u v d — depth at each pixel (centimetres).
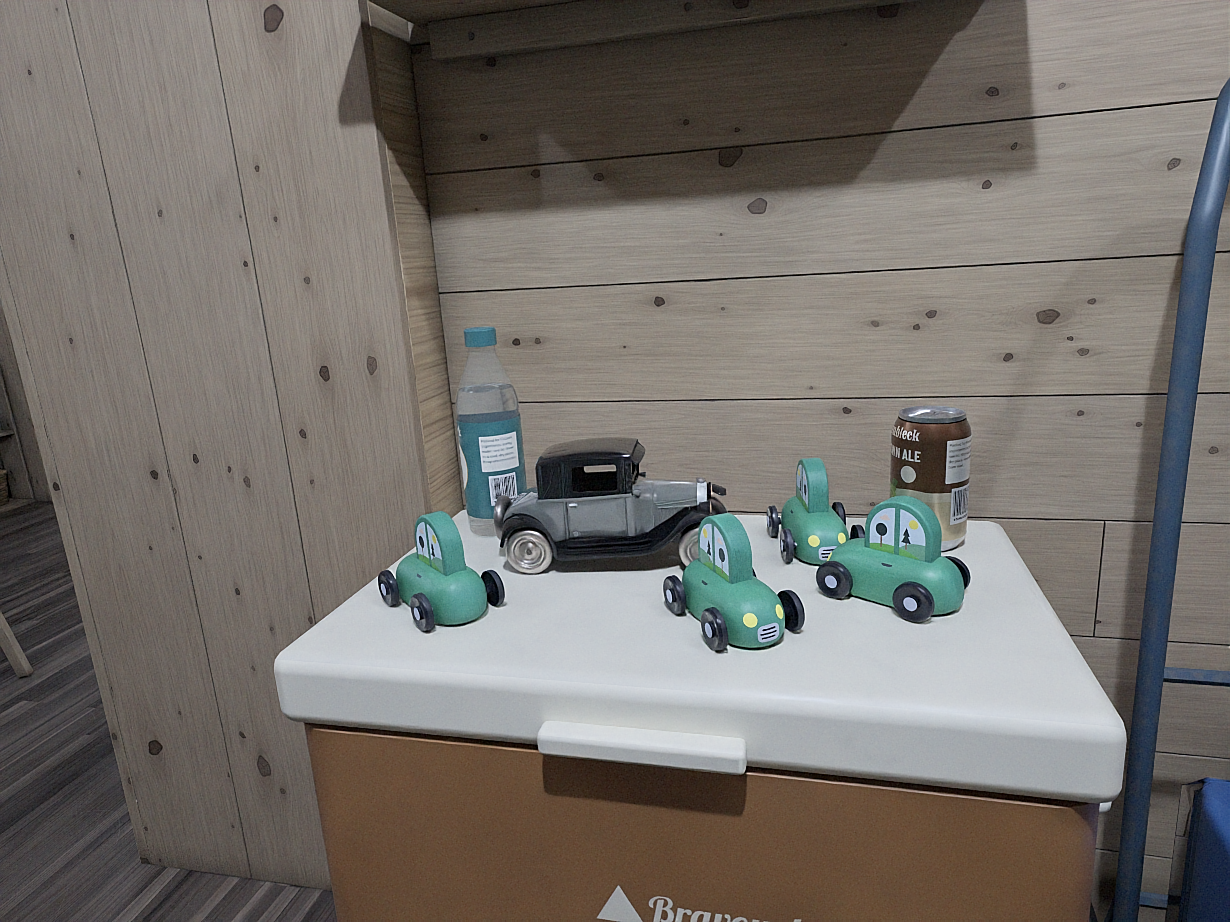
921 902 52.9
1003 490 89.1
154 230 94.9
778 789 53.3
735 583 58.3
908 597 58.9
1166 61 75.7
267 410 97.7
